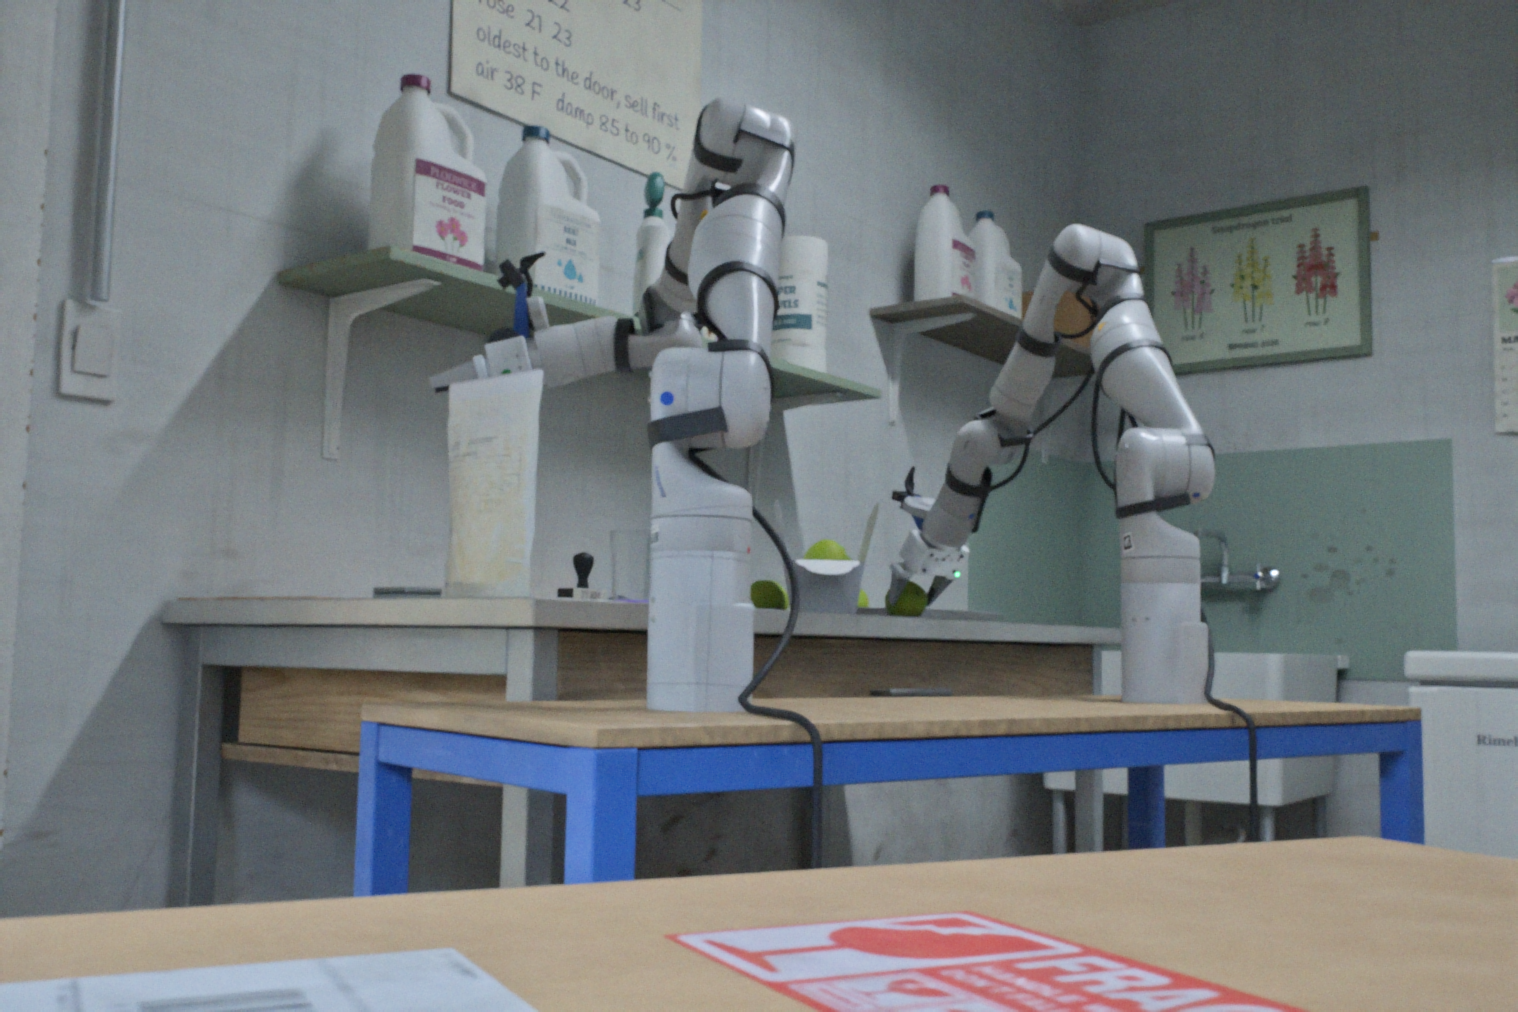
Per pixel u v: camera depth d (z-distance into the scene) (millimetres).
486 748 1121
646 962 394
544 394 2392
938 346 3483
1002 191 3796
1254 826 1434
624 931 436
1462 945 438
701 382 1279
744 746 1081
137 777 1789
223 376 1909
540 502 2374
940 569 2277
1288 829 3705
